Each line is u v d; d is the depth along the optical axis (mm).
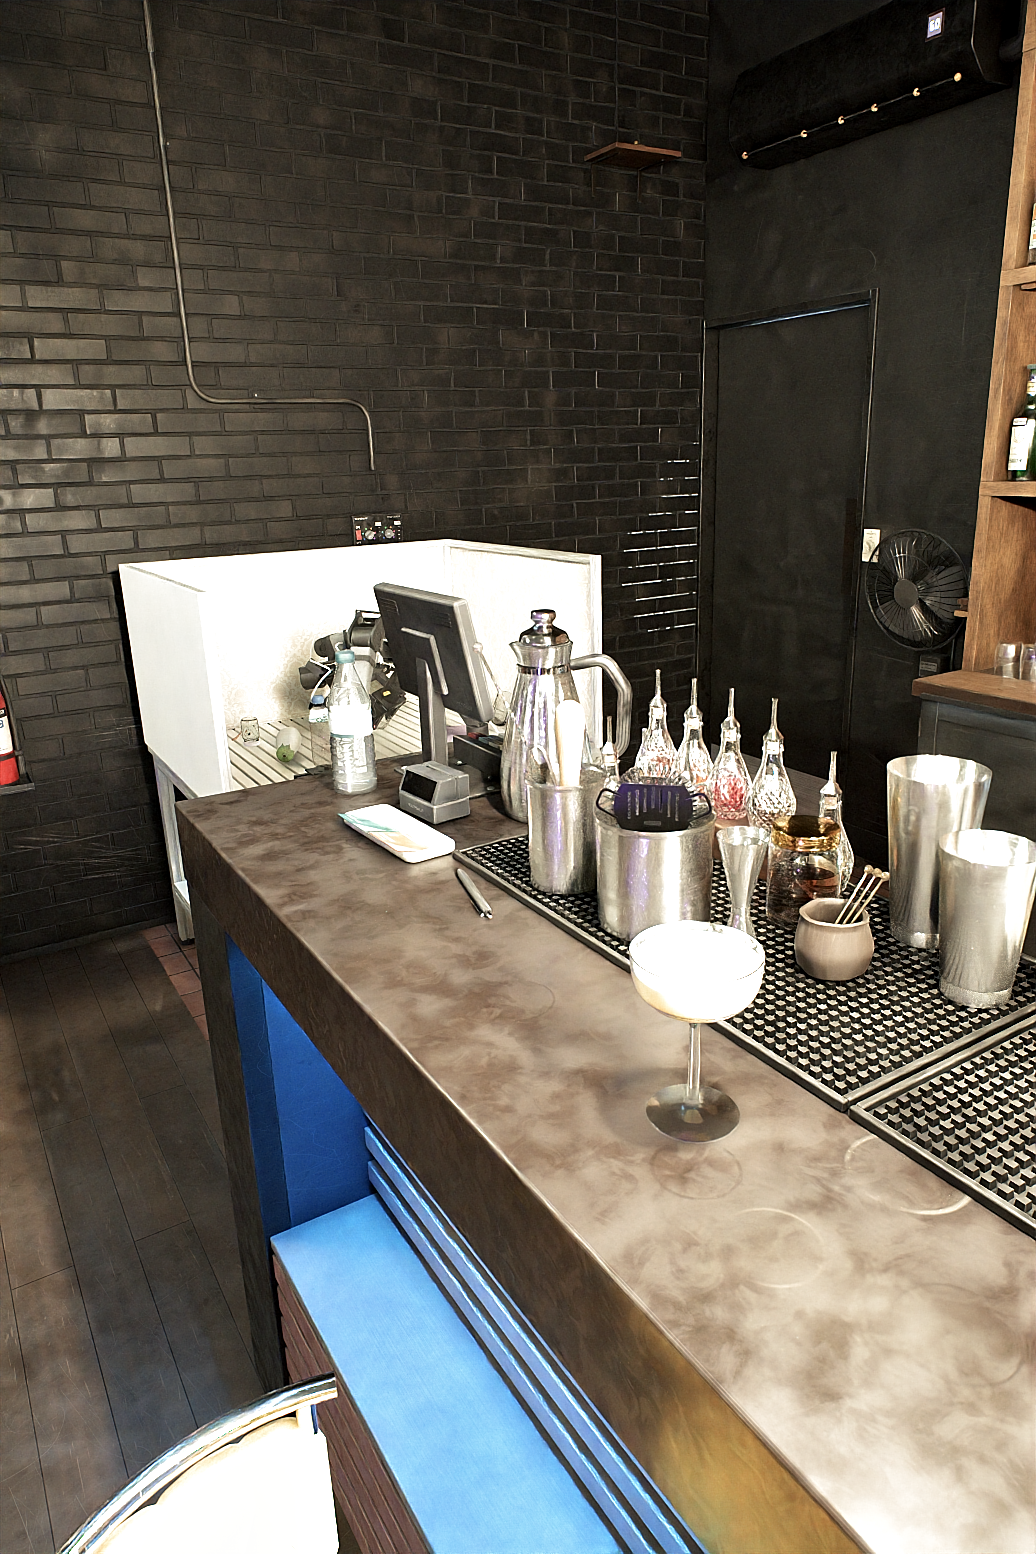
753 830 961
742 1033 841
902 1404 522
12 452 3005
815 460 3909
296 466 3455
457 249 3568
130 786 3422
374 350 3499
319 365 3416
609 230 3862
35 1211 2221
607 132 3761
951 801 910
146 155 3002
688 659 4587
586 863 1108
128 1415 1734
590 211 3801
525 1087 795
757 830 959
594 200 3799
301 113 3197
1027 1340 556
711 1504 559
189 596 2389
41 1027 2957
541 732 1325
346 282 3395
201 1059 2772
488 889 1162
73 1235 2147
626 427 4118
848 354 3691
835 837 997
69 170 2911
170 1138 2449
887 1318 574
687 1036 857
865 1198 666
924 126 3208
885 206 3377
